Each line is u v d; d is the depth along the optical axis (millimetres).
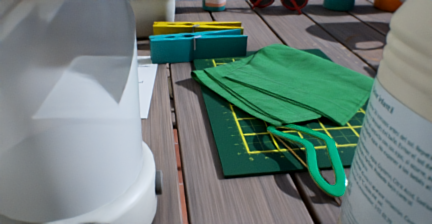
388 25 616
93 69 158
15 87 145
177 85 405
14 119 153
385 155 166
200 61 456
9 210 182
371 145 176
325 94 370
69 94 155
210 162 291
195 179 274
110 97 172
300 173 283
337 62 473
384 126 165
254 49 505
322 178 261
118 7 167
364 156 183
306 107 348
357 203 191
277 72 413
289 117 329
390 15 668
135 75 192
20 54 140
